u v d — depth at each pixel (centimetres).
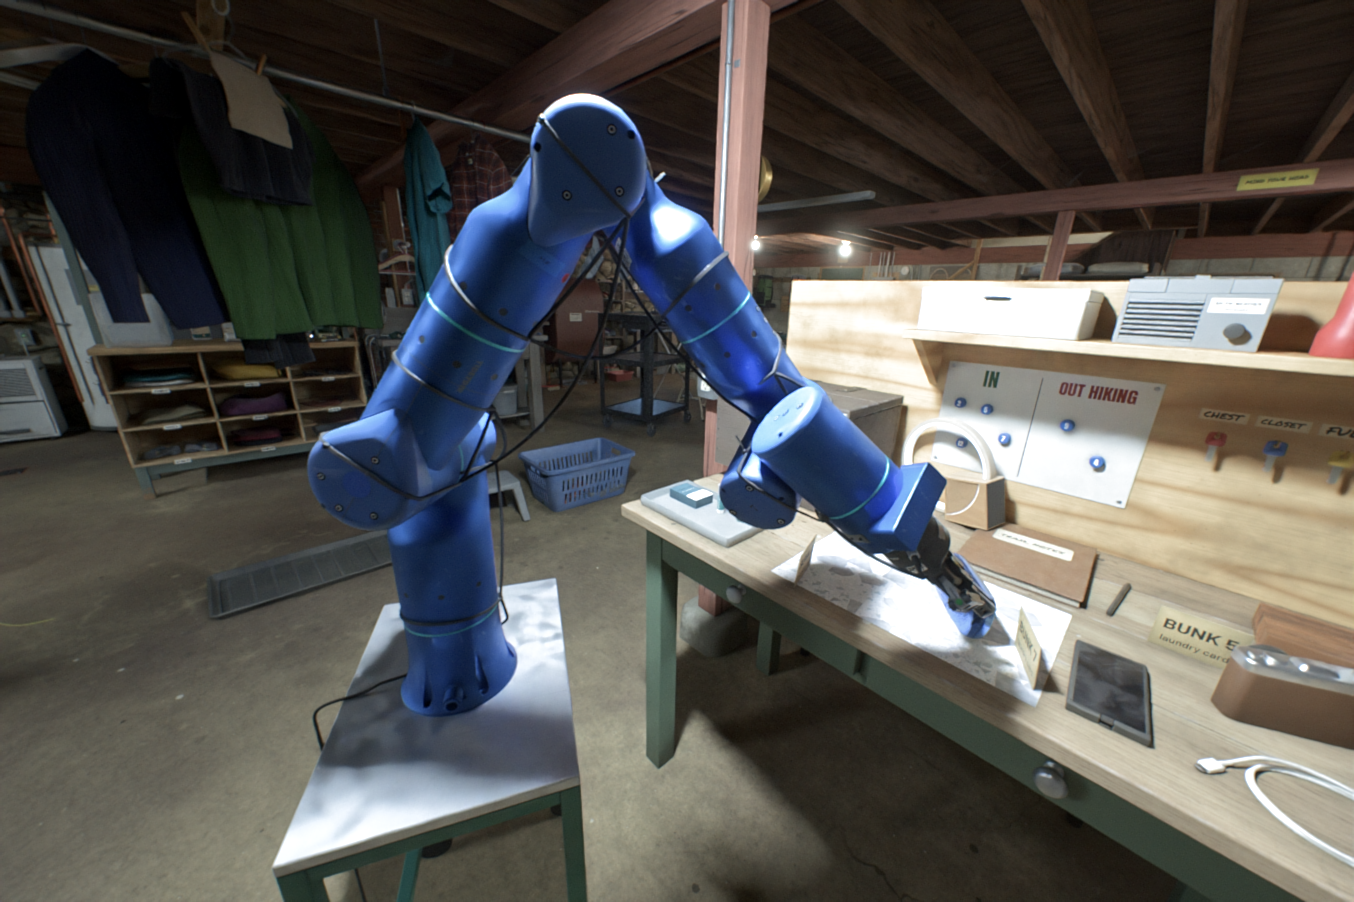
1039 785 55.3
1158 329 74.0
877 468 49.5
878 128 240.8
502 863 104.6
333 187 183.7
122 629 169.6
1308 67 203.5
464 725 63.7
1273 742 53.1
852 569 84.3
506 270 43.3
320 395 347.5
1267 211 393.0
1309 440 72.8
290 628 173.2
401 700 67.2
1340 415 70.3
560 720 65.0
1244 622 73.9
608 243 42.9
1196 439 81.4
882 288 114.5
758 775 126.1
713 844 109.8
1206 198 297.5
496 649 69.7
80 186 131.6
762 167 132.5
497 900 98.2
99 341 259.3
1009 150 266.6
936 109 261.2
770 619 85.9
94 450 341.5
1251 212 484.5
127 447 258.1
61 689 144.2
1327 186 265.1
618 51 145.7
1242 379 76.4
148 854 103.8
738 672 160.7
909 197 444.4
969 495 99.4
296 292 170.2
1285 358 61.0
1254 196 287.9
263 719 136.8
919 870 106.3
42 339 371.3
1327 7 164.2
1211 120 215.6
